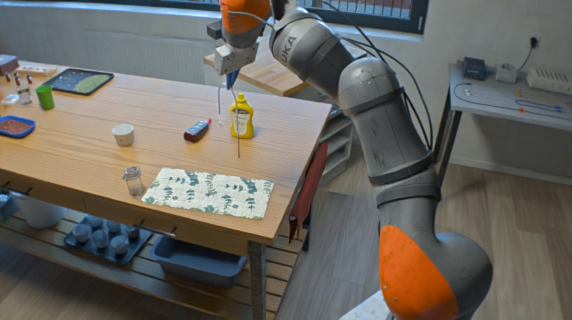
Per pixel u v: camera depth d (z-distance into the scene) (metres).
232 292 2.006
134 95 2.095
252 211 1.419
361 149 3.413
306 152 1.702
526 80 2.659
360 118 0.863
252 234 1.344
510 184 3.052
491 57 2.748
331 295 2.279
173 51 3.372
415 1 2.826
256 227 1.362
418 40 2.854
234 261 2.157
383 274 0.826
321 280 2.363
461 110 2.354
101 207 1.572
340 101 0.945
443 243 0.814
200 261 2.154
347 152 3.081
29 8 3.691
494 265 2.429
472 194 2.962
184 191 1.499
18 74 2.329
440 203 2.886
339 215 2.793
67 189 1.526
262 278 1.514
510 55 2.699
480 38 2.705
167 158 1.663
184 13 3.300
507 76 2.586
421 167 0.841
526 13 2.523
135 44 3.444
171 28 3.376
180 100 2.051
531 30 2.568
